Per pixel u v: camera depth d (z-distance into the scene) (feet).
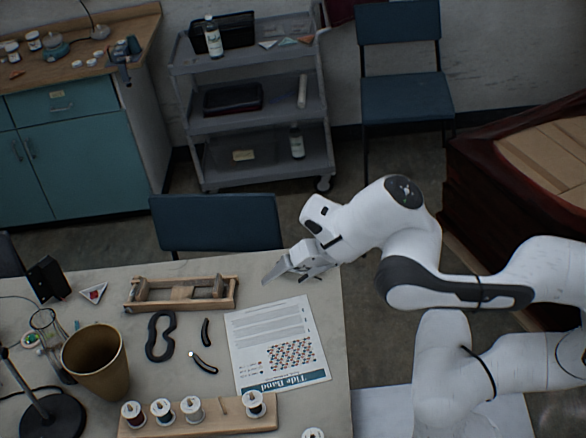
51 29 9.986
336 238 3.530
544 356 3.566
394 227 3.382
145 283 5.527
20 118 9.182
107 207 10.282
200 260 5.933
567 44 10.214
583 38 10.125
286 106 9.725
